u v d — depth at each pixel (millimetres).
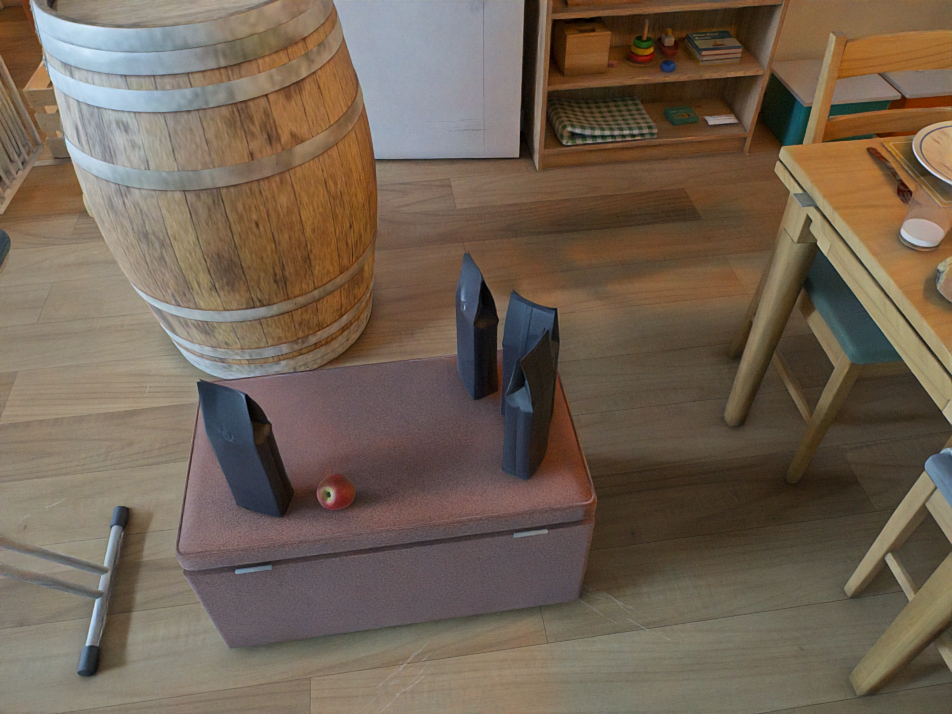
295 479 1312
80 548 1670
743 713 1411
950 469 1242
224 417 1108
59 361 2077
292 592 1347
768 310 1605
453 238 2447
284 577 1305
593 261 2356
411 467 1331
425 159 2785
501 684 1454
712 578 1603
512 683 1455
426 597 1433
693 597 1574
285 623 1428
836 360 1521
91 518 1724
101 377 2033
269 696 1443
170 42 1351
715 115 2775
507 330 1250
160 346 2114
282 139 1532
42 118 2693
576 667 1475
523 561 1385
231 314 1769
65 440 1883
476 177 2697
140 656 1500
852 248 1217
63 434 1897
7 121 2561
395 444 1368
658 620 1540
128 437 1888
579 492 1292
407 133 2698
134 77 1387
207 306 1750
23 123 3012
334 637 1523
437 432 1388
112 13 1467
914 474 1783
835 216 1254
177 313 1799
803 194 1332
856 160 1363
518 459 1269
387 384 1468
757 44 2590
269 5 1402
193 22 1347
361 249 1886
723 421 1902
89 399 1978
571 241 2429
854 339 1458
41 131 2726
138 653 1504
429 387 1464
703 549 1652
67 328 2170
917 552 1640
